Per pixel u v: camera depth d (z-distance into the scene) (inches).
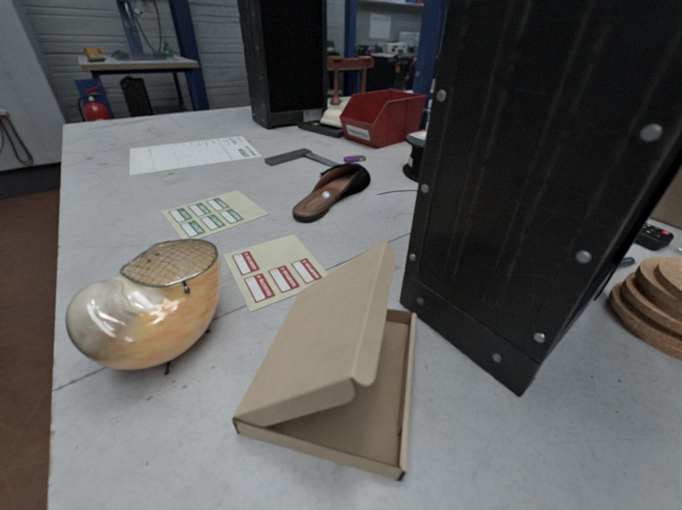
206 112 48.39
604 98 6.74
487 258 10.31
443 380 11.58
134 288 11.06
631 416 10.65
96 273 16.07
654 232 19.61
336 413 10.40
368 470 9.00
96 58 101.64
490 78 8.43
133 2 99.04
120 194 23.77
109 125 40.40
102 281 10.90
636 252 19.07
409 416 9.75
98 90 92.04
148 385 11.10
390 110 33.68
